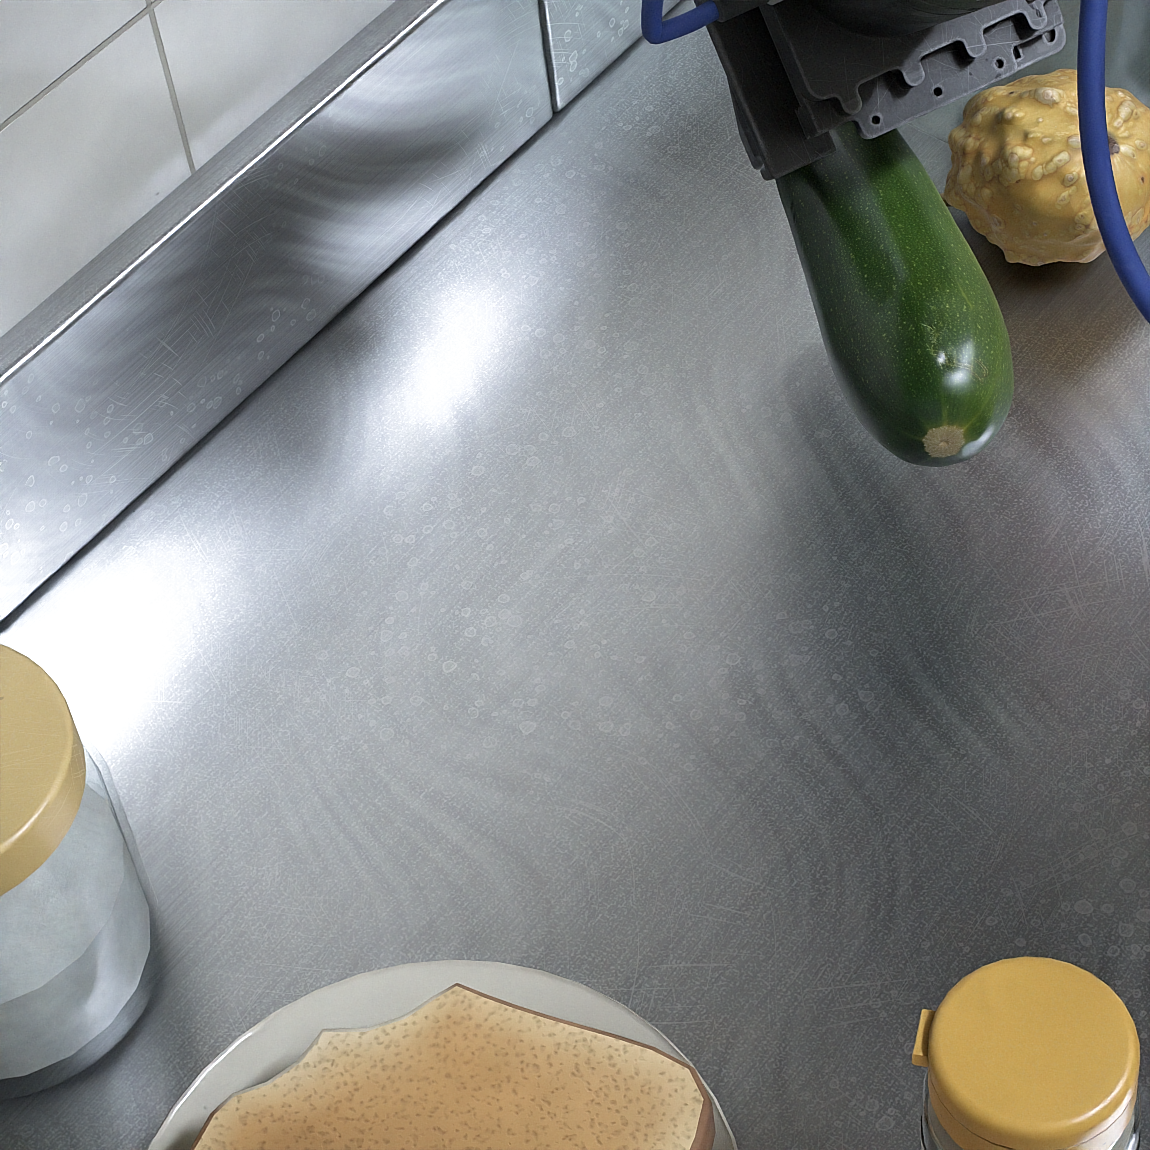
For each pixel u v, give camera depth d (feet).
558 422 3.096
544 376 3.142
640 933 2.676
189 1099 2.526
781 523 2.977
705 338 3.155
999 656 2.841
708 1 2.558
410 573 2.980
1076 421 3.028
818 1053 2.578
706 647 2.882
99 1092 2.622
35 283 2.863
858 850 2.711
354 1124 2.412
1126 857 2.679
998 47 2.672
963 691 2.818
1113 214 2.004
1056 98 3.024
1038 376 3.073
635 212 3.293
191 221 2.948
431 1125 2.404
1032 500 2.965
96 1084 2.627
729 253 3.236
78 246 2.890
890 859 2.702
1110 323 3.113
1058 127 3.014
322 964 2.687
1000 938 2.636
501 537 3.000
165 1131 2.507
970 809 2.729
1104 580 2.889
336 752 2.842
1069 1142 2.110
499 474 3.056
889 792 2.750
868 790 2.754
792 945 2.652
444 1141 2.394
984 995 2.174
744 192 3.297
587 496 3.025
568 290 3.223
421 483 3.059
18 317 2.865
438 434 3.101
